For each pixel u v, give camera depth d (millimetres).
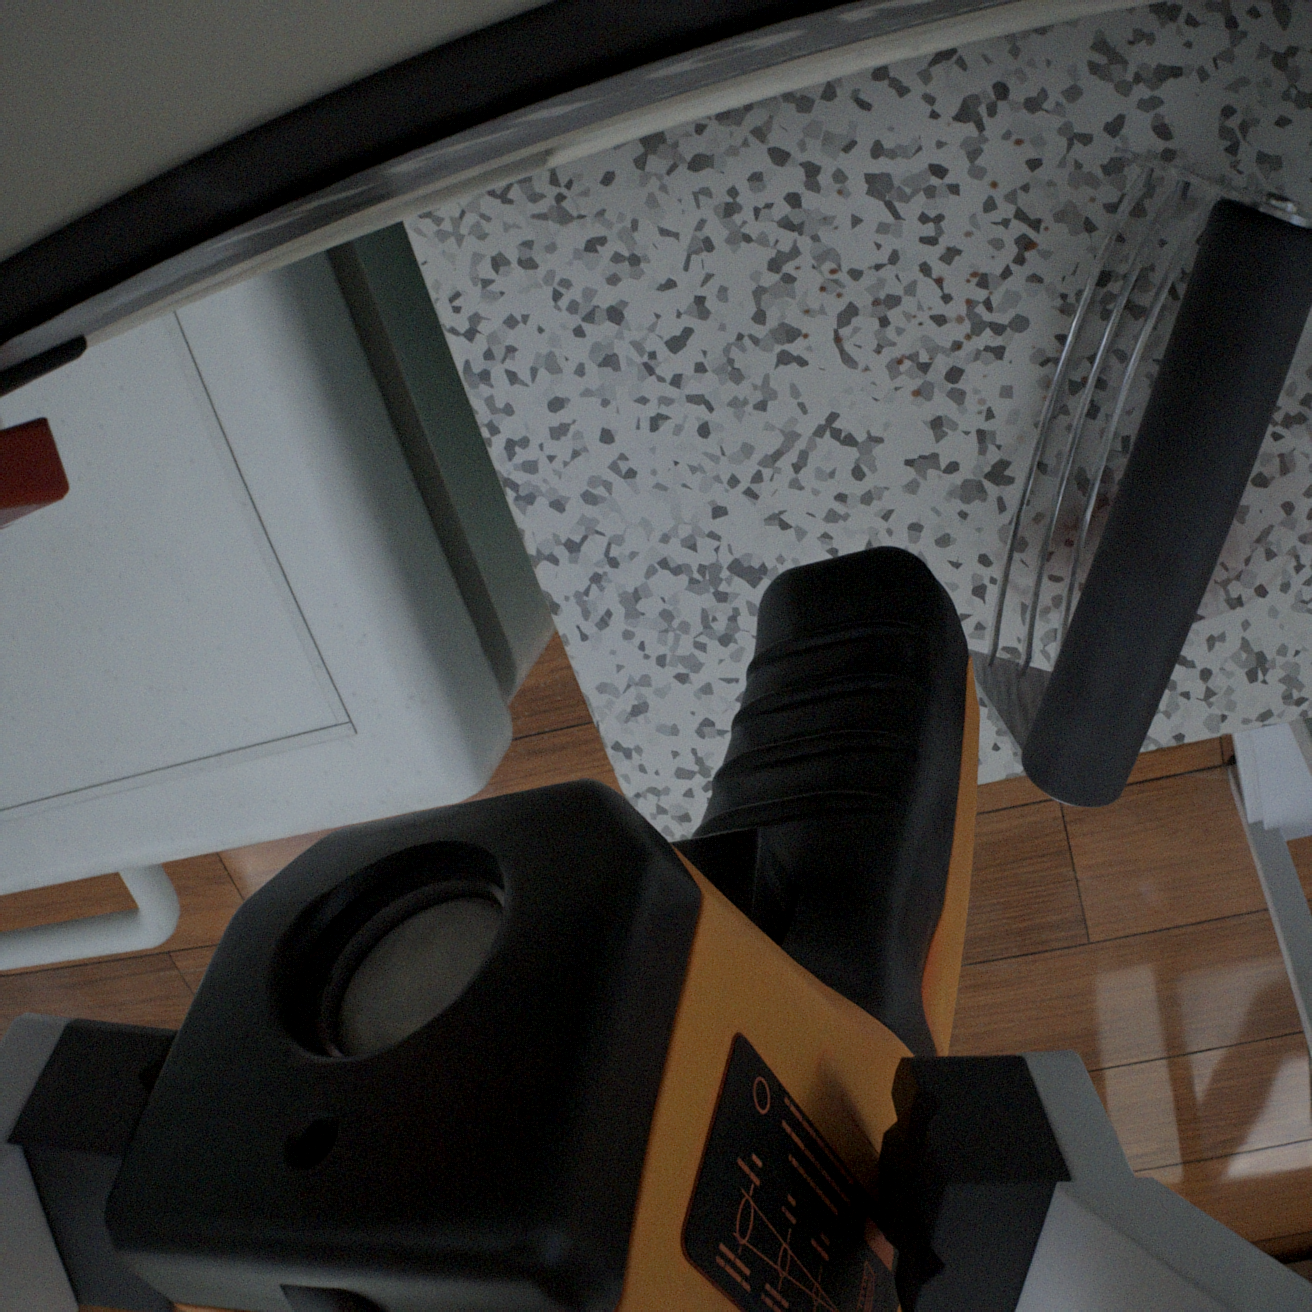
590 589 366
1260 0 265
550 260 321
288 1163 74
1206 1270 79
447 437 446
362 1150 72
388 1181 70
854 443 335
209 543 391
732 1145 85
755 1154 87
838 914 141
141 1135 81
